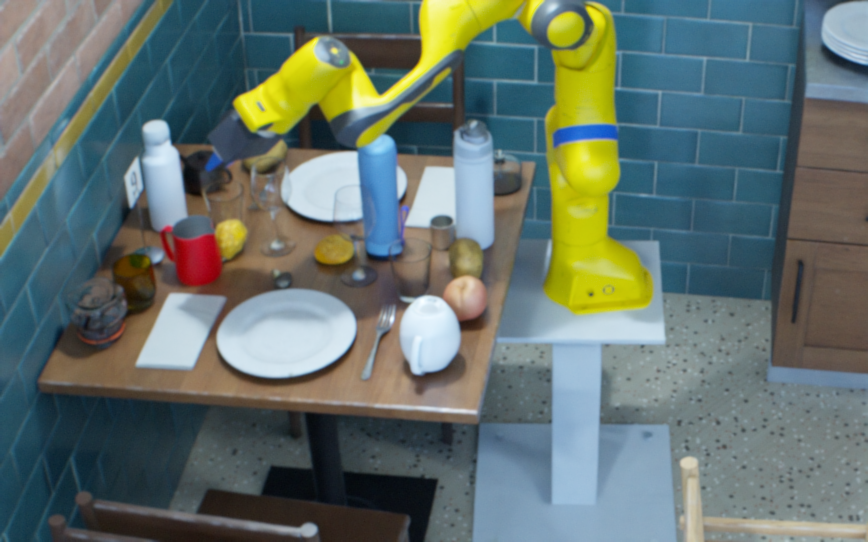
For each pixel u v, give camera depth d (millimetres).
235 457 3551
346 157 3124
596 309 3092
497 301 2831
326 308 2754
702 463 3659
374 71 3688
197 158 3004
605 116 2832
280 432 3625
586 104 2802
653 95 3725
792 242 3525
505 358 3886
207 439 3588
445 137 3816
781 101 3727
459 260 2812
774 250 4001
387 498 3476
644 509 3515
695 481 2293
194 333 2691
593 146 2828
